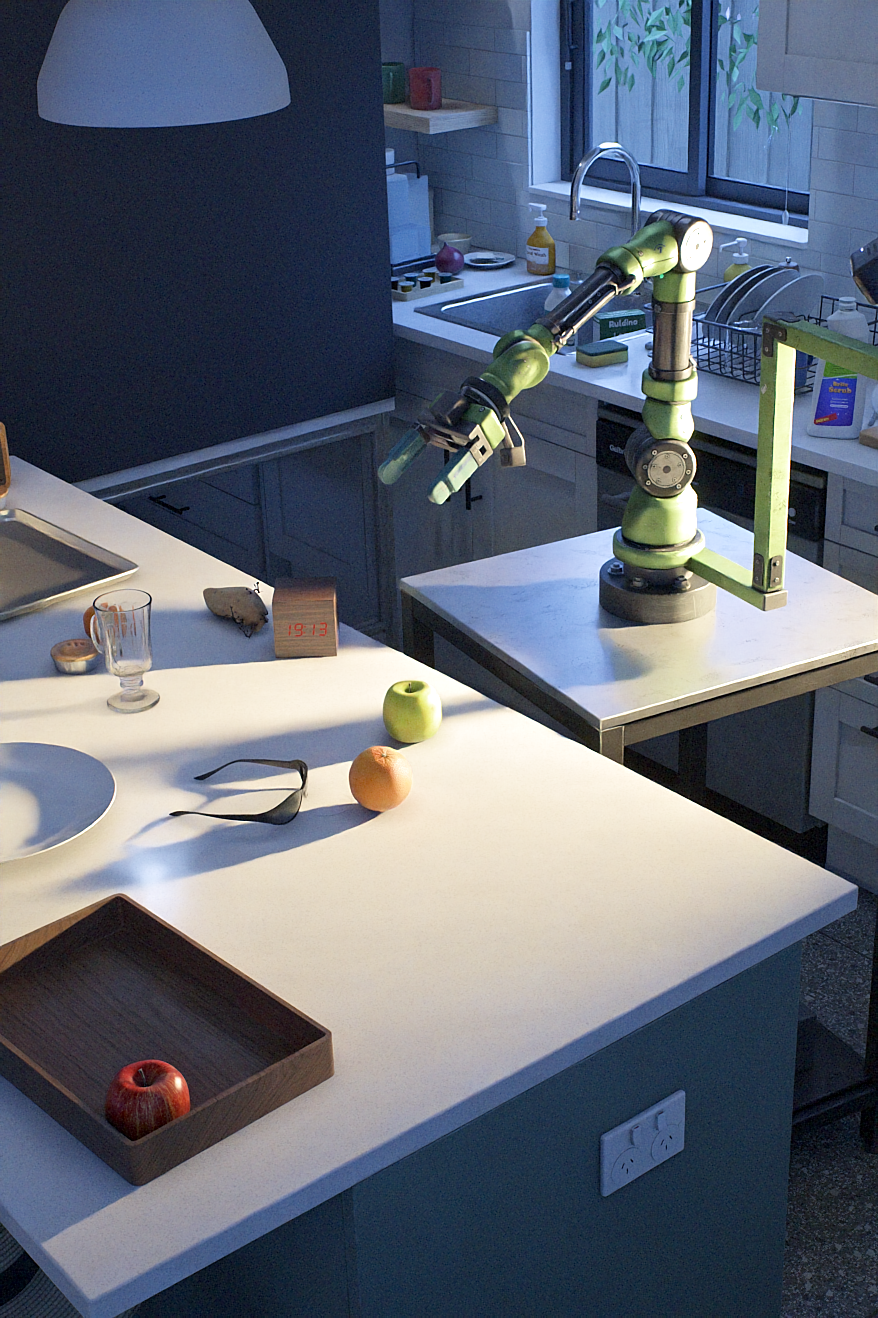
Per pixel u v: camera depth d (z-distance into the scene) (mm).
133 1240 1589
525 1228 1869
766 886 2065
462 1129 1758
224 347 3894
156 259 3726
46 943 1952
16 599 2853
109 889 2097
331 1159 1675
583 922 2010
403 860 2136
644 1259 2022
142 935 1989
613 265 2417
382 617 4444
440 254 4622
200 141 3708
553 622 2682
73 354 3673
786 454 2457
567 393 3919
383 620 4444
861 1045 3286
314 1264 1798
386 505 4340
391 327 4160
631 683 2496
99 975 1939
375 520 4359
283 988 1915
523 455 2385
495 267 4694
